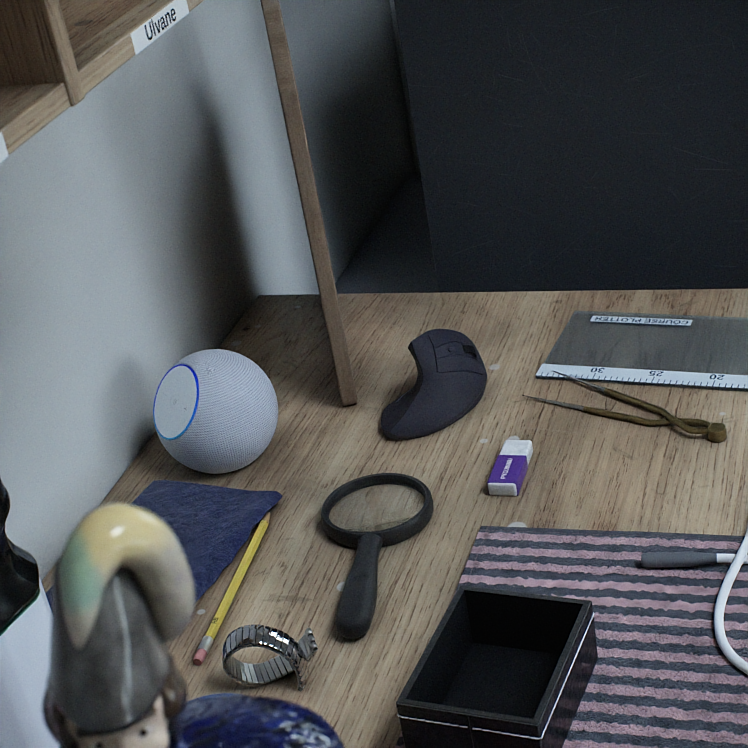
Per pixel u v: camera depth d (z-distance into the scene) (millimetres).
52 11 667
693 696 885
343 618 984
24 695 857
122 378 1228
